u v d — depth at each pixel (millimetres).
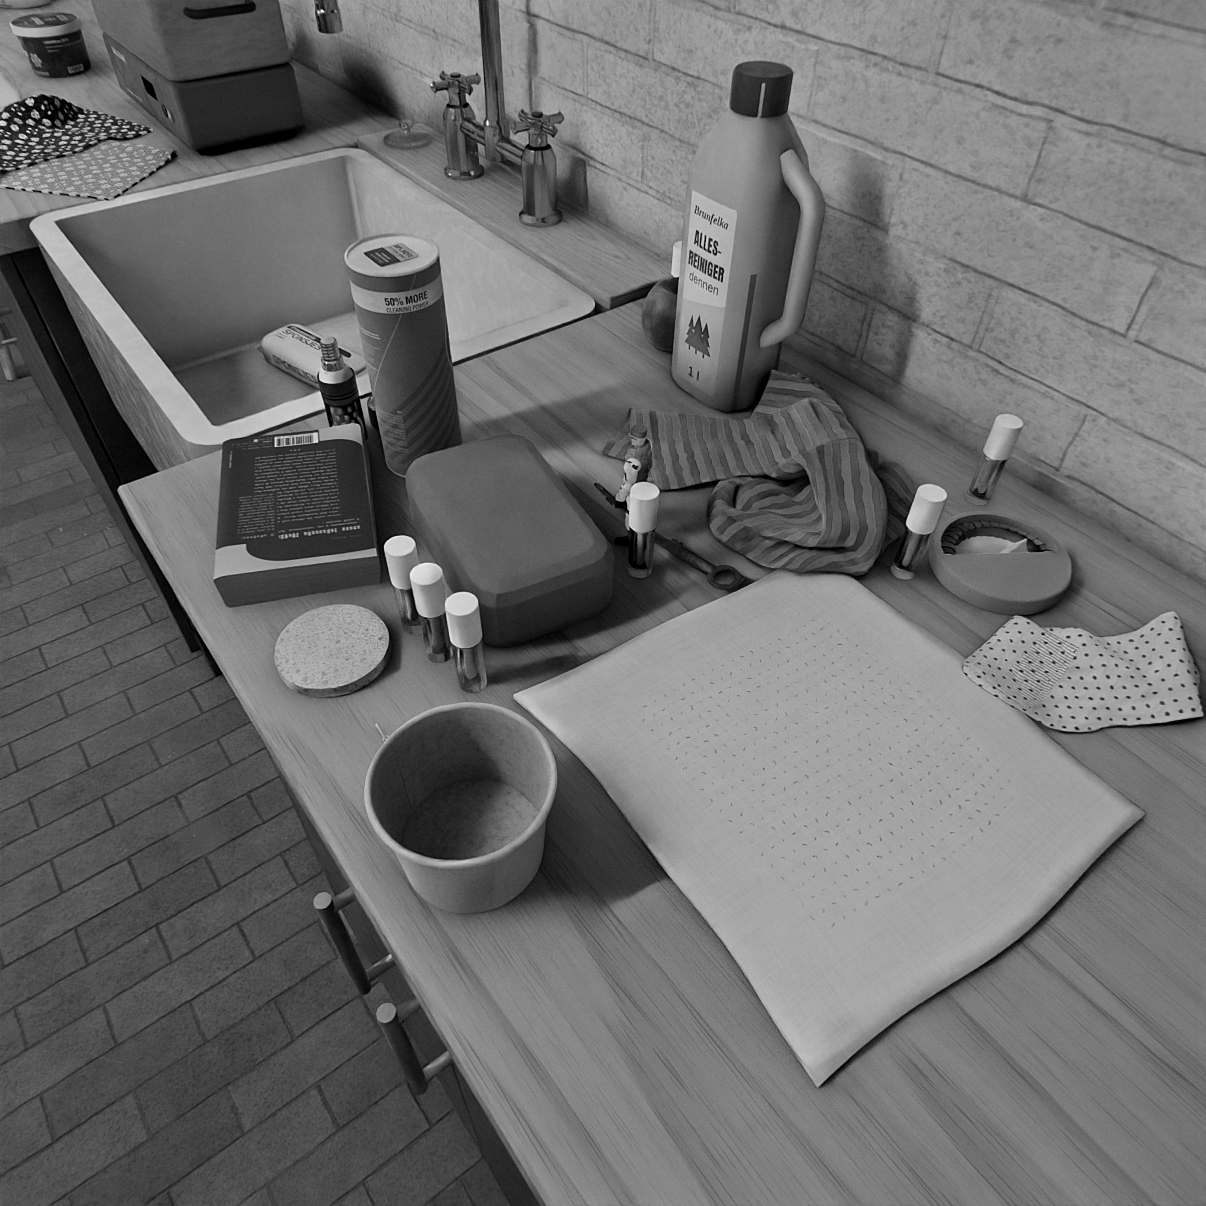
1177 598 642
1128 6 545
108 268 1133
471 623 523
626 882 481
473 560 572
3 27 1660
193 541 668
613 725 549
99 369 1163
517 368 848
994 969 452
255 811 1518
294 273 1287
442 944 456
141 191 1136
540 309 997
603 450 750
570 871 485
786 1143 396
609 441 754
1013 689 570
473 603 522
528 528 594
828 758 536
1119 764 541
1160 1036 430
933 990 439
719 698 567
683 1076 414
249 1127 1184
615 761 530
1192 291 585
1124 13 548
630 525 616
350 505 657
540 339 887
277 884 1426
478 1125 871
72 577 1909
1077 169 609
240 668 582
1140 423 651
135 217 1119
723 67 815
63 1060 1238
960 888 477
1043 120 613
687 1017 433
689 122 879
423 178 1151
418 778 493
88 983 1312
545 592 568
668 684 573
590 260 990
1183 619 628
